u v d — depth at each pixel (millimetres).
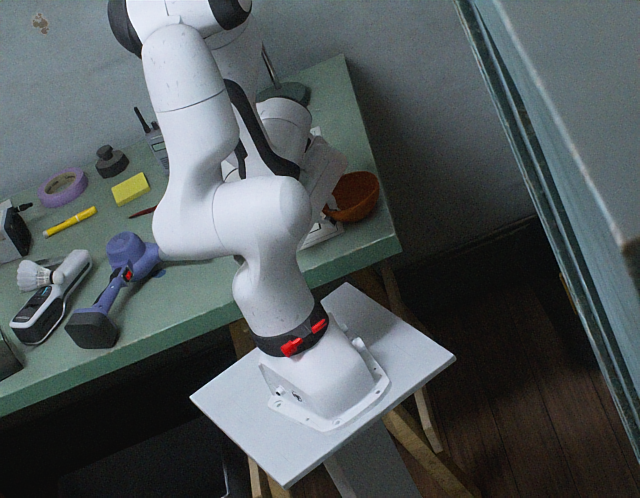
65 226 3297
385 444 2592
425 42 3488
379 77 3521
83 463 3960
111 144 3536
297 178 2605
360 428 2398
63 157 3540
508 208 3746
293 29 3435
